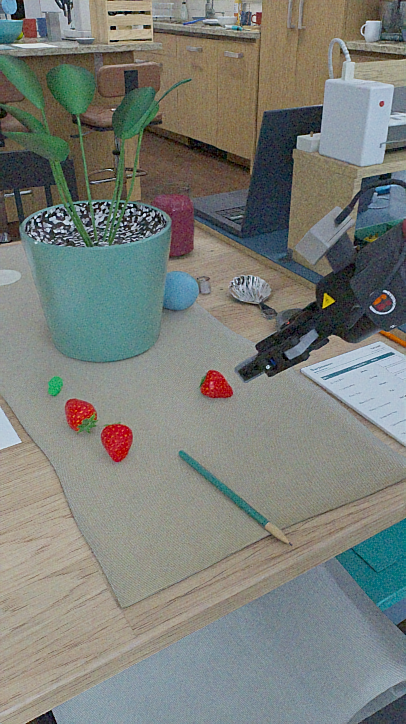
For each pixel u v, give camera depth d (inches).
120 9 124.51
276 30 152.34
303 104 151.23
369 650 26.39
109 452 25.02
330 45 36.45
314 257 22.27
